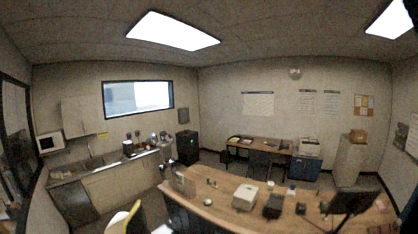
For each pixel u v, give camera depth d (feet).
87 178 4.396
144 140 9.102
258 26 4.142
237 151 11.444
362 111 4.342
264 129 9.818
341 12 1.536
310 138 6.639
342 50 4.021
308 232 1.546
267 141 9.019
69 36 2.633
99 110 6.477
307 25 3.161
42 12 0.878
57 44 2.635
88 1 1.631
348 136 5.000
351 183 3.865
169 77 10.555
